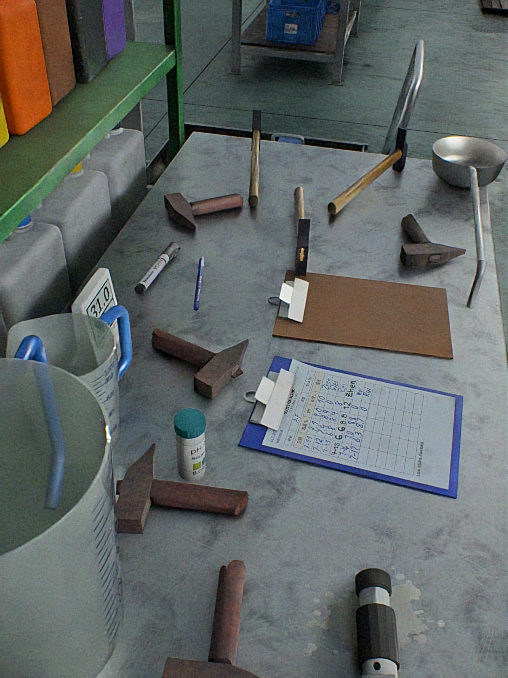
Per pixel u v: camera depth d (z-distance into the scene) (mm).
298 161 1359
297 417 802
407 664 583
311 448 765
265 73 4330
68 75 1113
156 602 619
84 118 1058
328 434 783
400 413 814
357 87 4190
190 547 665
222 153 1375
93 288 826
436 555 668
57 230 1123
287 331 929
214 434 781
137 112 1633
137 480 696
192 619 608
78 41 1124
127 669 571
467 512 709
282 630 603
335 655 587
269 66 4441
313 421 798
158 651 584
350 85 4214
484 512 710
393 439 780
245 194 1242
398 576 649
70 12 1096
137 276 1024
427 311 977
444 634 605
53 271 1125
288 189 1263
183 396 828
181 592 627
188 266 1050
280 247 1103
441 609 624
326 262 1073
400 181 1306
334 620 612
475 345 925
